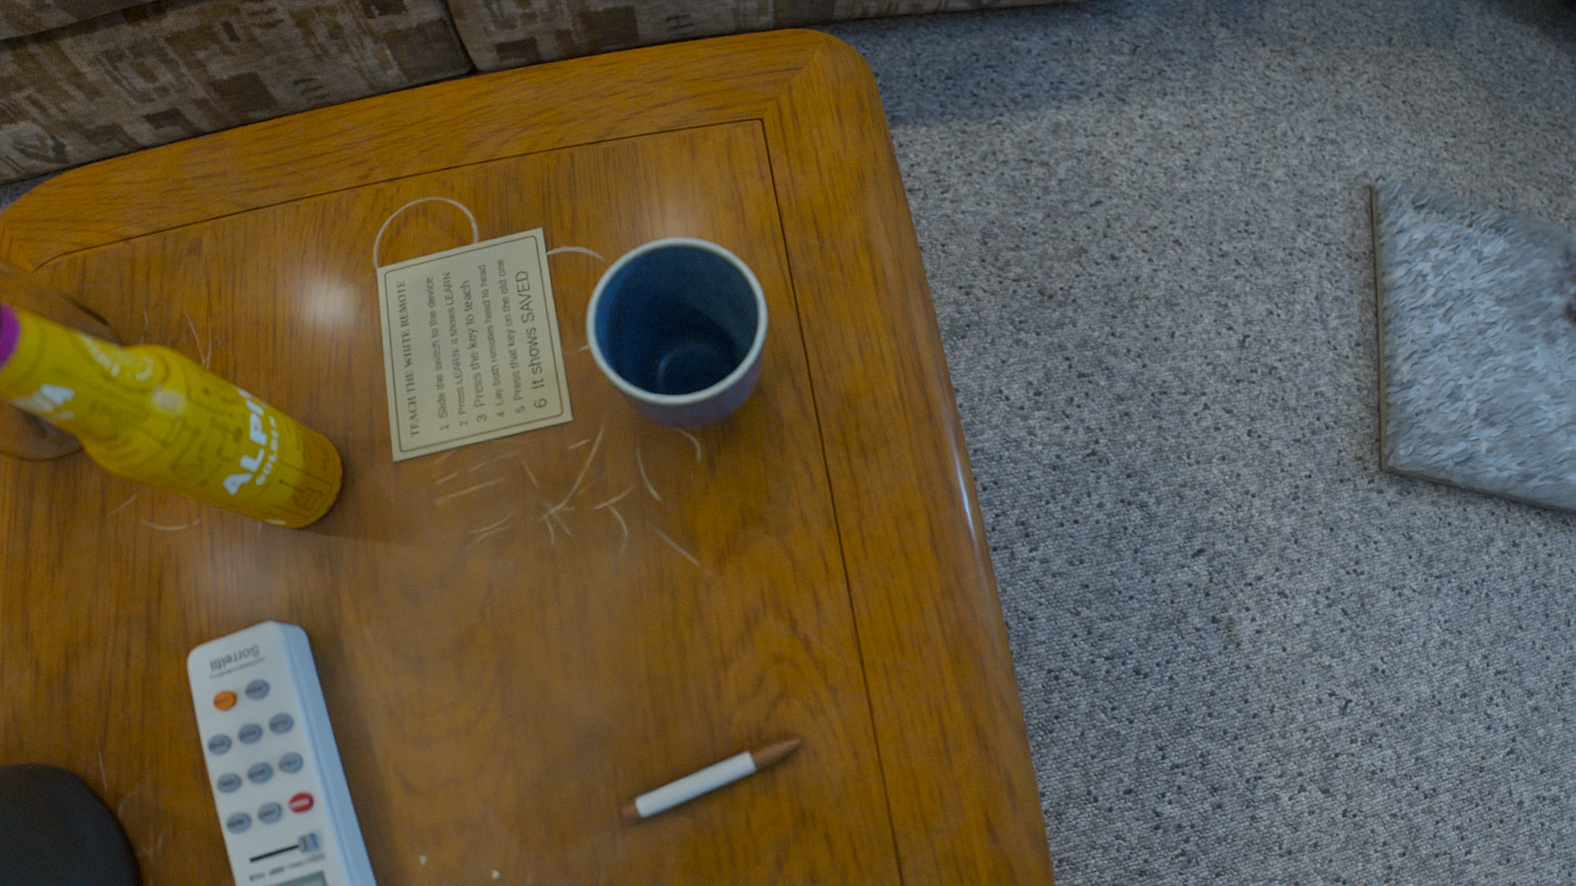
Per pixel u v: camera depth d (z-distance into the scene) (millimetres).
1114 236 993
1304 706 846
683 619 404
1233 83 1066
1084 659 858
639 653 399
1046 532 894
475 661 396
